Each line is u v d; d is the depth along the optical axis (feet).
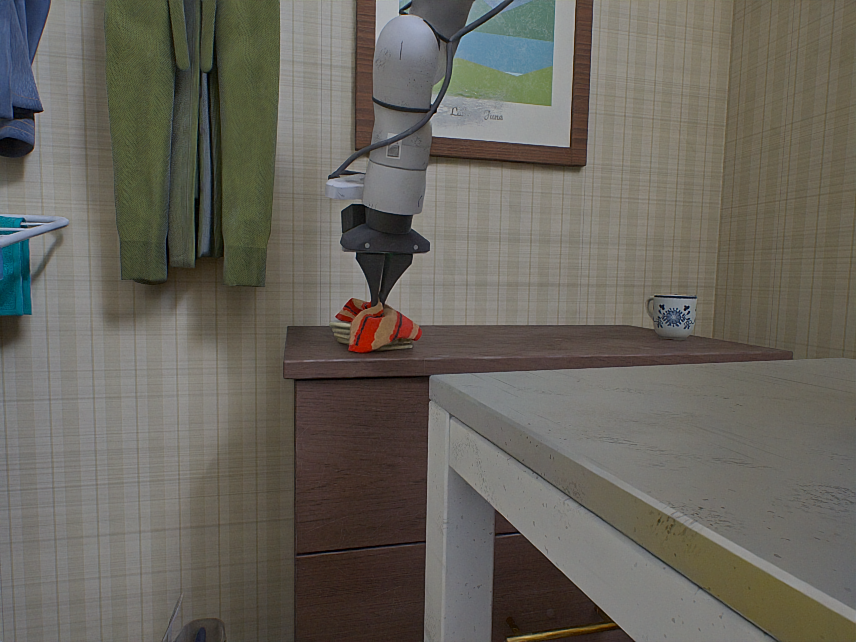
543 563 2.341
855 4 2.953
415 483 2.173
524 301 3.595
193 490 3.204
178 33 2.464
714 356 2.410
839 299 3.040
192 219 2.560
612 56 3.593
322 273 3.272
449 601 1.049
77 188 2.929
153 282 2.898
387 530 2.163
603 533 0.580
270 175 2.700
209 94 2.734
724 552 0.426
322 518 2.096
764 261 3.524
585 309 3.706
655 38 3.655
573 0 3.455
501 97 3.398
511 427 0.767
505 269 3.544
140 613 3.193
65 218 2.802
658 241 3.793
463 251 3.467
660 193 3.765
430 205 3.391
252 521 3.300
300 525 2.079
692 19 3.708
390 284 2.316
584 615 2.413
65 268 2.948
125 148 2.535
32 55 2.809
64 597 3.088
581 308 3.698
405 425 2.143
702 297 3.917
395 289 3.385
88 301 2.988
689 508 0.486
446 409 1.015
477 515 1.052
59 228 2.710
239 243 2.666
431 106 1.927
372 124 3.195
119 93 2.482
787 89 3.359
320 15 3.143
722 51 3.783
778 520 0.465
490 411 0.835
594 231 3.671
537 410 0.832
